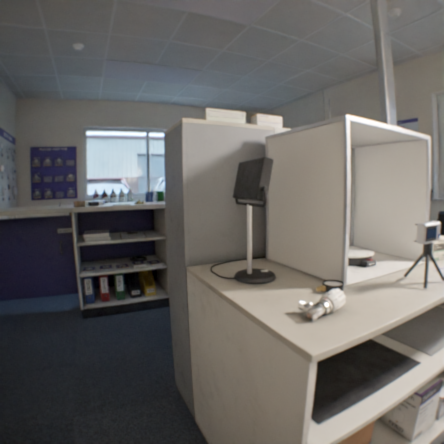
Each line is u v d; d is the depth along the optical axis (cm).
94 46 264.8
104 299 240.1
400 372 81.6
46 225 245.6
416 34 234.1
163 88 414.3
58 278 253.8
